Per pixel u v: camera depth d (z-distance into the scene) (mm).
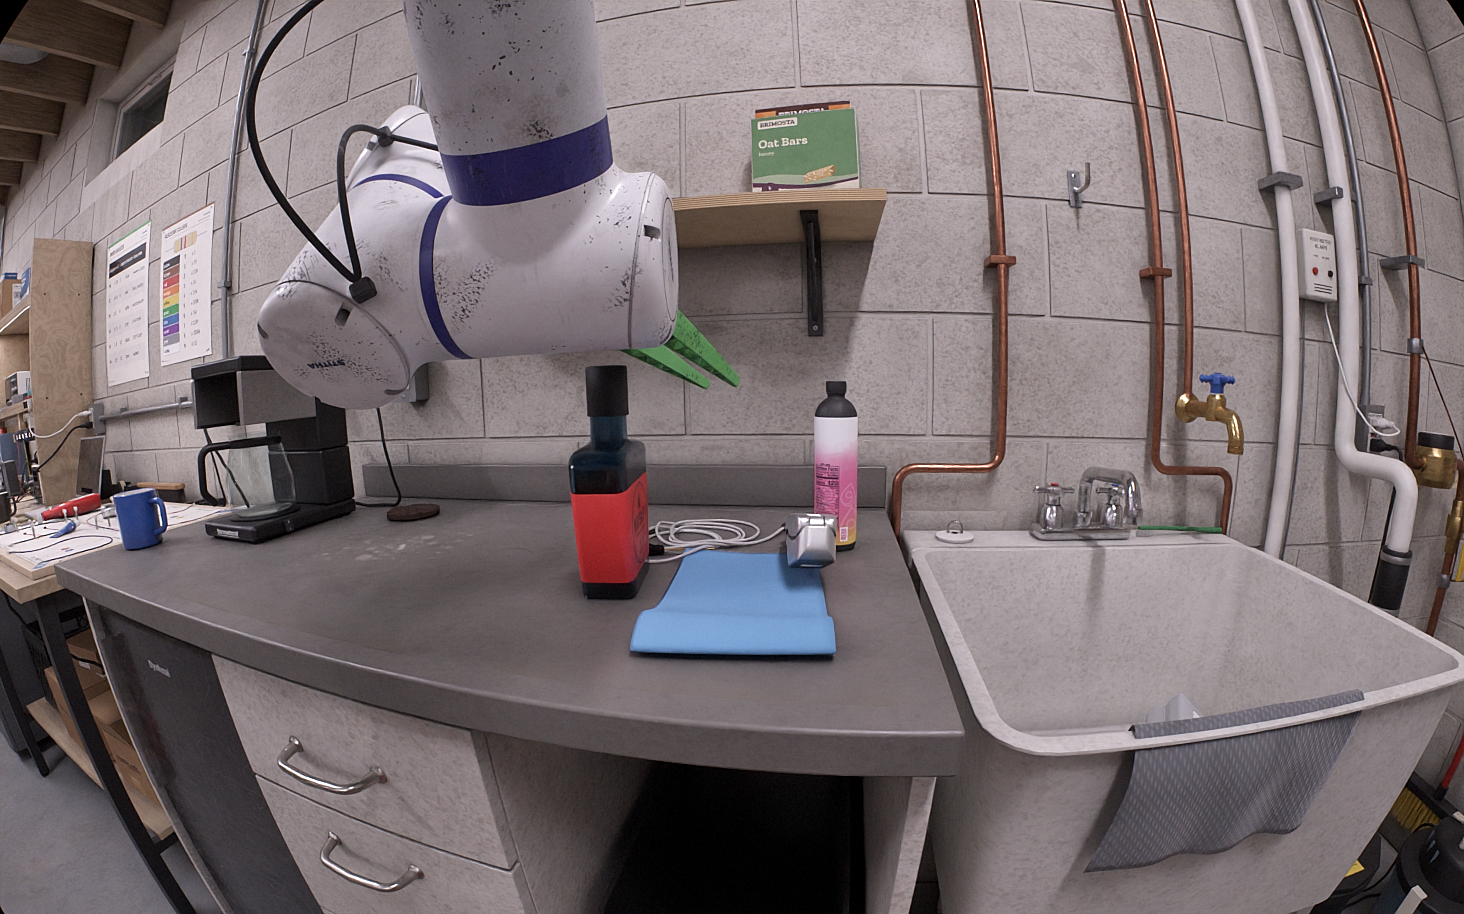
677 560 673
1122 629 774
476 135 205
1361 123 615
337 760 452
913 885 387
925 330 875
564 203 241
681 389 958
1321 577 803
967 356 871
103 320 1256
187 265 1124
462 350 292
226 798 582
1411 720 285
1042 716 810
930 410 900
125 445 1310
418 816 443
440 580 595
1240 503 820
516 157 216
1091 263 806
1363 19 496
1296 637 561
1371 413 692
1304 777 302
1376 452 701
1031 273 828
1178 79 704
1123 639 775
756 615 462
